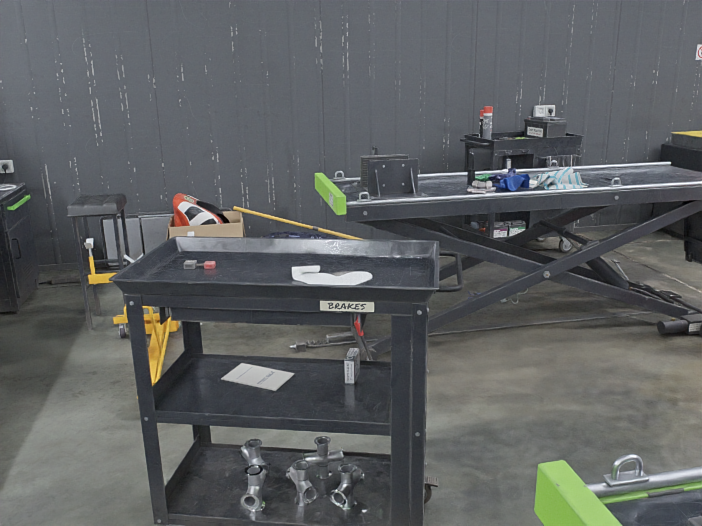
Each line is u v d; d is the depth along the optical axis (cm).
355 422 175.5
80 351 345.2
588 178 357.7
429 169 521.2
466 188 335.5
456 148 520.7
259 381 201.6
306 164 500.0
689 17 528.3
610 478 96.3
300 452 225.6
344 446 255.2
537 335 355.1
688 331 350.5
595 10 510.4
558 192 315.1
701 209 340.0
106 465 245.6
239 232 449.9
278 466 218.0
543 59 513.5
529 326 367.4
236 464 219.5
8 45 436.0
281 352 339.8
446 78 502.3
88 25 442.2
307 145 495.9
